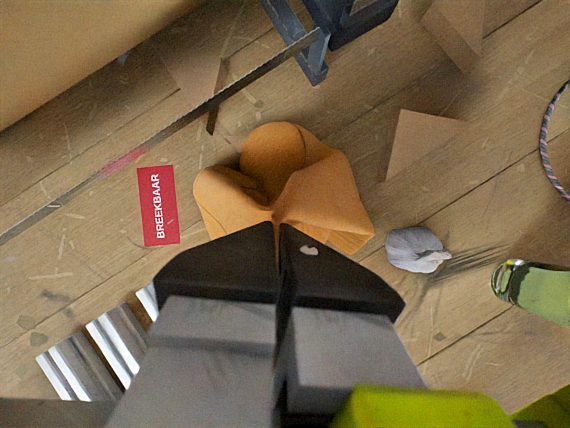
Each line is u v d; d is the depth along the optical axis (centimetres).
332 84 24.4
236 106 24.5
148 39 24.5
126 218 24.8
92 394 22.4
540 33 24.1
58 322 25.0
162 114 24.6
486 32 24.2
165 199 24.6
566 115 24.3
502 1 24.2
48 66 11.9
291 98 24.5
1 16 9.4
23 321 25.0
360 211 20.9
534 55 24.2
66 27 10.9
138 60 24.5
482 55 24.2
